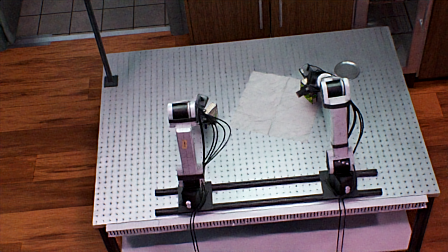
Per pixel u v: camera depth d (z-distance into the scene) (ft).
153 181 8.928
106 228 8.549
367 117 9.357
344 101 7.870
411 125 9.195
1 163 12.332
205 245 10.127
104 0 14.920
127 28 14.313
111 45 14.030
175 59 10.287
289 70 9.991
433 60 12.021
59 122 12.837
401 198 8.514
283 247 10.015
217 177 8.894
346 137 8.043
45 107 13.097
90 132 12.632
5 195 11.890
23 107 13.138
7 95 13.363
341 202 8.538
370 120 9.297
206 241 10.167
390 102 9.468
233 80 9.936
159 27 14.253
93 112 12.932
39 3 15.007
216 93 9.803
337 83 7.884
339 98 7.881
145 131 9.461
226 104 9.661
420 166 8.777
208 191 8.649
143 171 9.040
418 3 11.072
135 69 10.217
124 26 14.358
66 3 14.945
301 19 11.116
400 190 8.575
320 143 9.117
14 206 11.734
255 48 10.310
